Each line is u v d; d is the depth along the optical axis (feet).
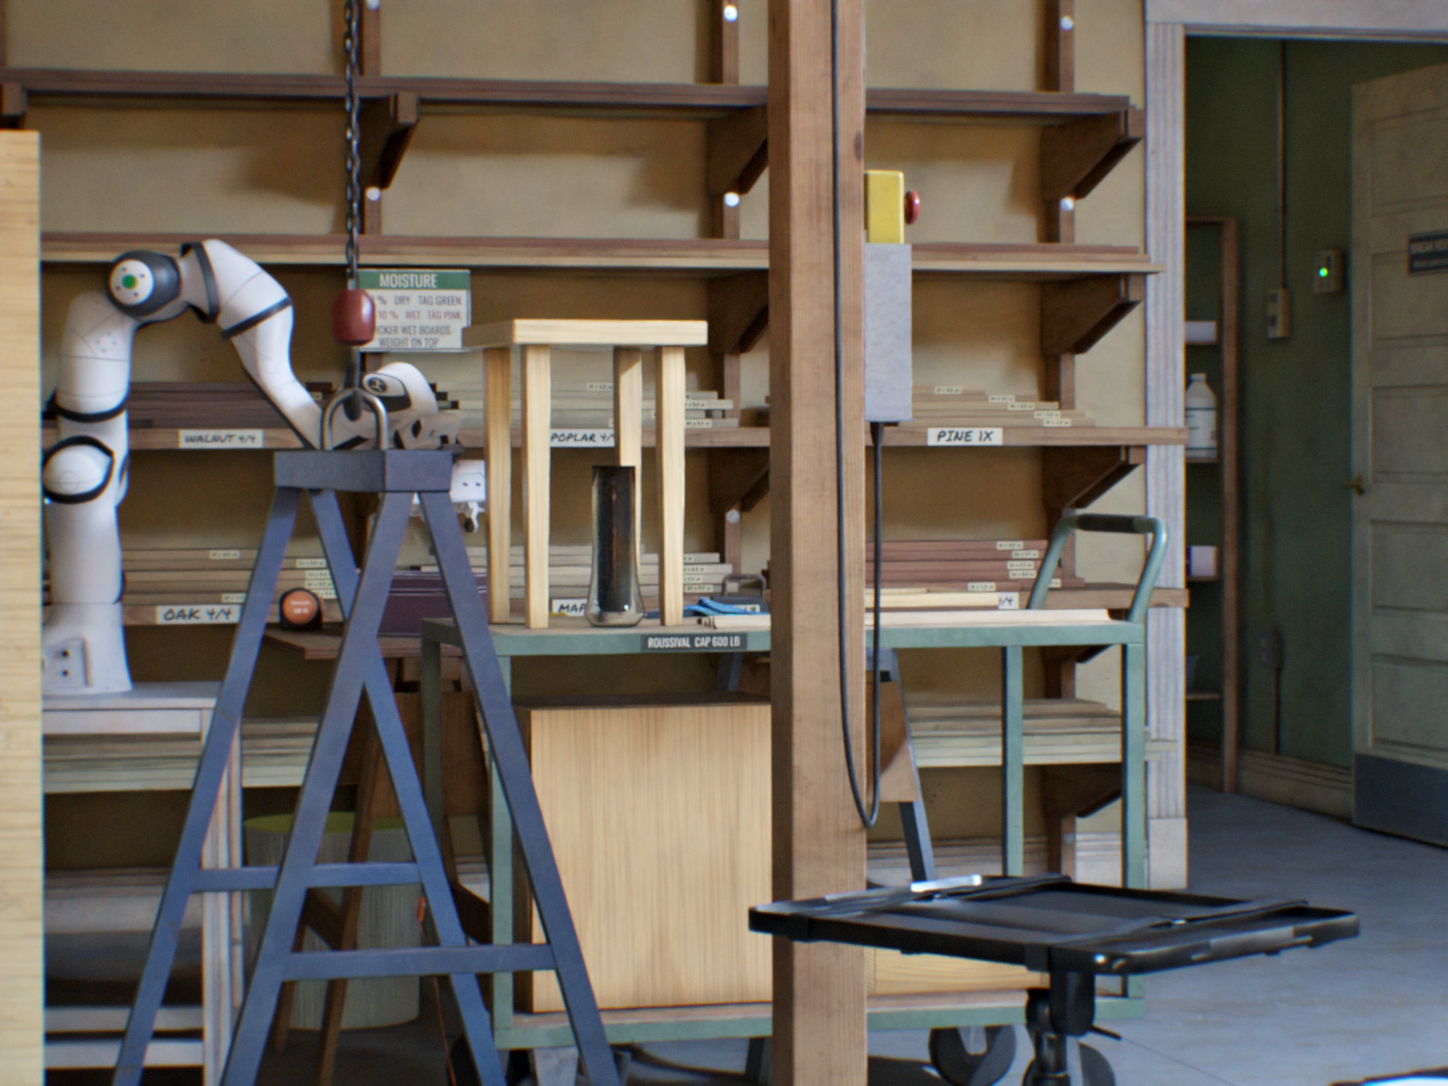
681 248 25.147
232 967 19.159
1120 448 25.870
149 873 25.759
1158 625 27.782
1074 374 27.190
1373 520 31.793
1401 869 29.066
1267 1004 22.012
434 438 18.202
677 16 26.703
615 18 26.577
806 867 13.411
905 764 19.536
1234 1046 20.465
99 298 18.364
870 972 17.628
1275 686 34.832
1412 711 31.049
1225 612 35.554
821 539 13.399
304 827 13.385
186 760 23.968
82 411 18.346
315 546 26.071
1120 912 11.393
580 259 24.607
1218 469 36.208
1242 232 35.562
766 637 17.038
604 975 17.255
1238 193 35.648
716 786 17.383
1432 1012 21.670
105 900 25.644
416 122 24.497
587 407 25.271
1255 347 35.285
